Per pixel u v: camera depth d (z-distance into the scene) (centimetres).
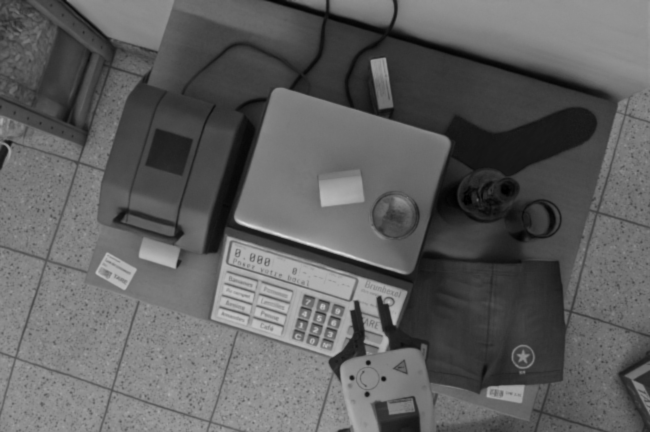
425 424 68.8
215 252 101.6
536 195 103.2
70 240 182.2
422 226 90.1
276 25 105.4
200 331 180.2
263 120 91.5
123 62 184.9
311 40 105.2
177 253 99.5
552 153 103.2
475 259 102.8
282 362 179.4
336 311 93.7
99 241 103.8
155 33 157.9
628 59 89.4
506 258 102.7
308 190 90.6
